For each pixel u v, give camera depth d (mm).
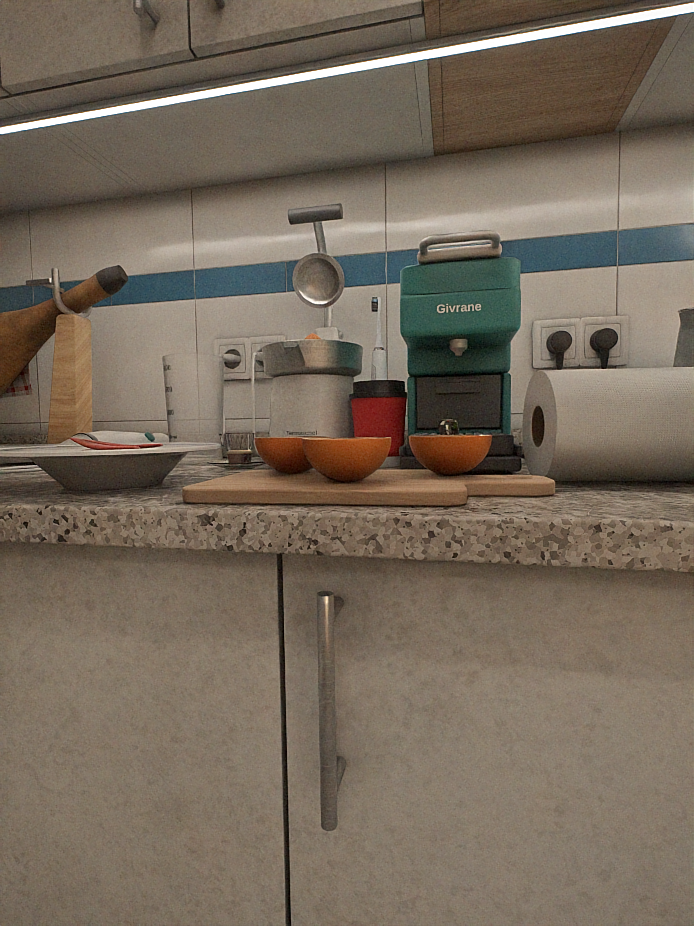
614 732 334
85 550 418
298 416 728
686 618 320
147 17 638
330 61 646
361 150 863
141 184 971
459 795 361
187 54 639
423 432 682
